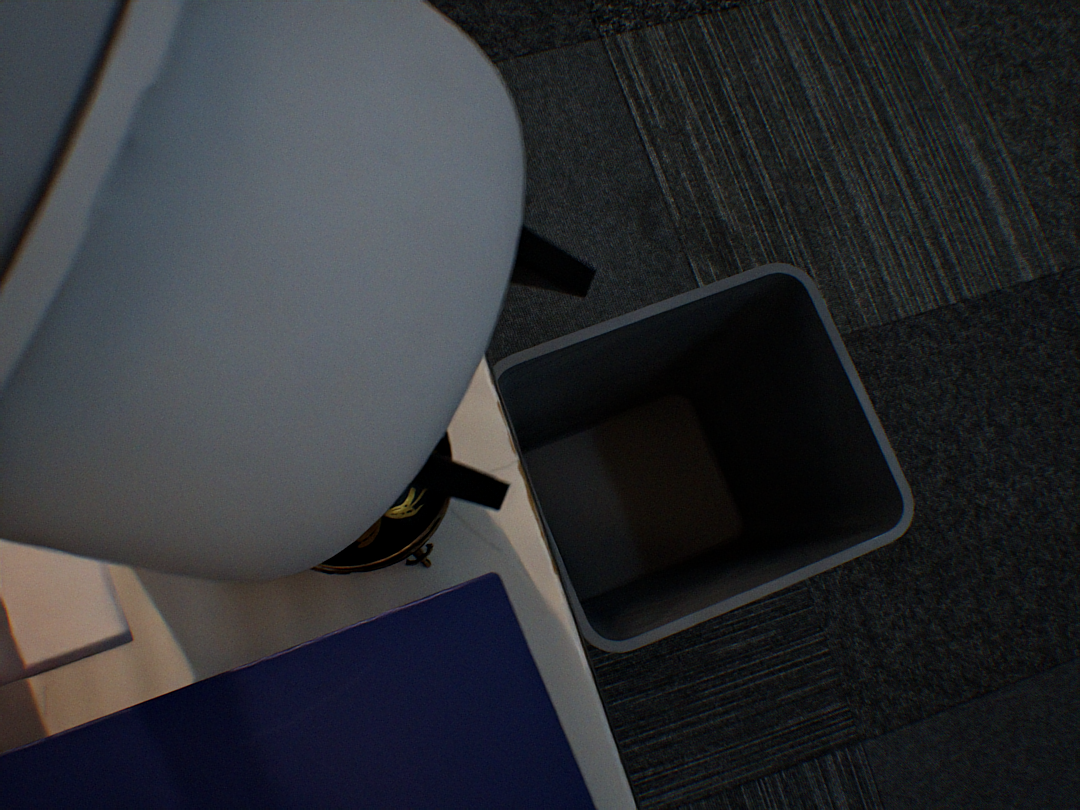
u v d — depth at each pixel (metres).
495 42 1.369
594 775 0.340
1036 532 1.294
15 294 0.066
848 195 1.362
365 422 0.104
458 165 0.105
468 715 0.227
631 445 1.275
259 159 0.087
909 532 1.283
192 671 0.338
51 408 0.083
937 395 1.319
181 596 0.342
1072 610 1.279
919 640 1.259
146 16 0.066
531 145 1.345
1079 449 1.319
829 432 0.968
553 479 1.261
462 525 0.353
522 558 0.352
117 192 0.079
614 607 1.077
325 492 0.106
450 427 0.359
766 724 1.228
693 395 1.268
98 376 0.084
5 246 0.064
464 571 0.350
